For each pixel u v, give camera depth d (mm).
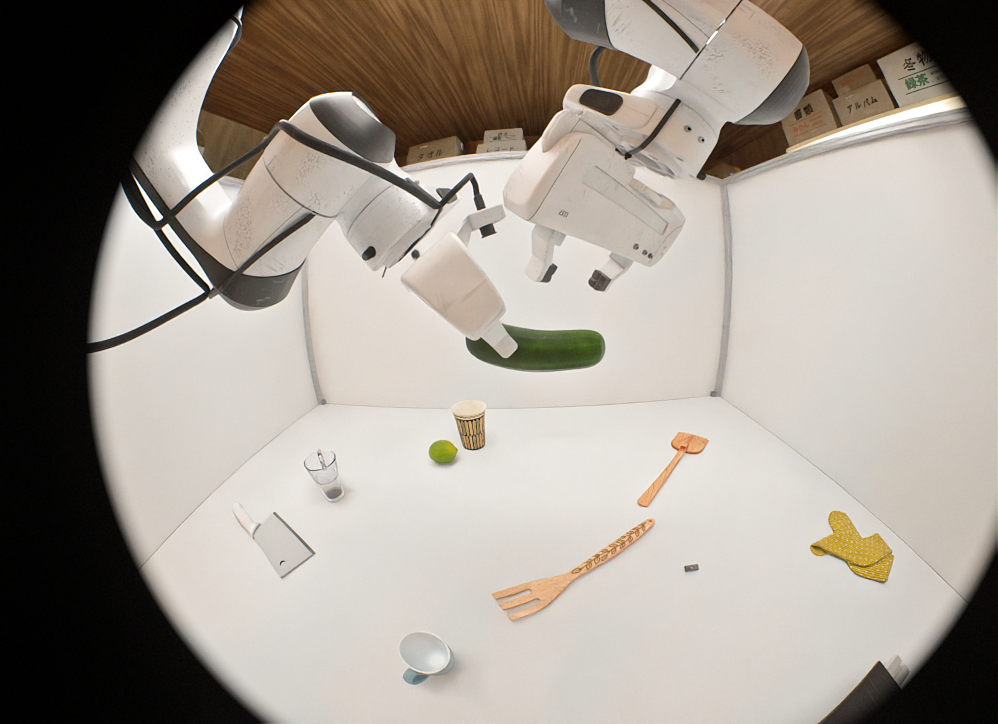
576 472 604
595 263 846
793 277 578
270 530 233
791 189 493
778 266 632
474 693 121
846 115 309
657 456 650
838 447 412
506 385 913
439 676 134
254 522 228
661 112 144
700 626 208
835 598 139
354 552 297
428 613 232
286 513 304
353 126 90
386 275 781
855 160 238
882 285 280
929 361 165
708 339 947
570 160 144
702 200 818
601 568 345
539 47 654
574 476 589
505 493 527
